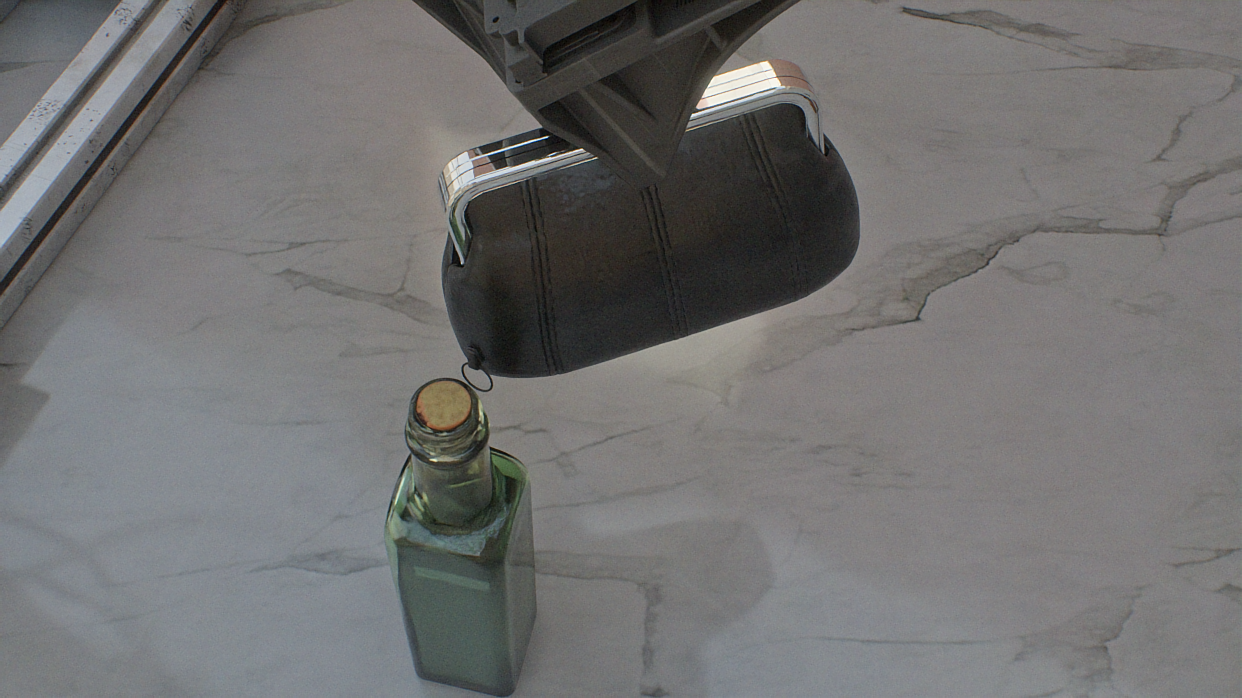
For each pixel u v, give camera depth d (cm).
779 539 68.4
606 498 69.2
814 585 67.1
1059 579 67.8
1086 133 84.1
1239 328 76.5
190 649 64.1
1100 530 69.3
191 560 66.5
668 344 74.4
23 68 83.6
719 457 70.8
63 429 70.2
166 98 81.6
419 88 84.0
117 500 68.1
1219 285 78.1
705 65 45.3
